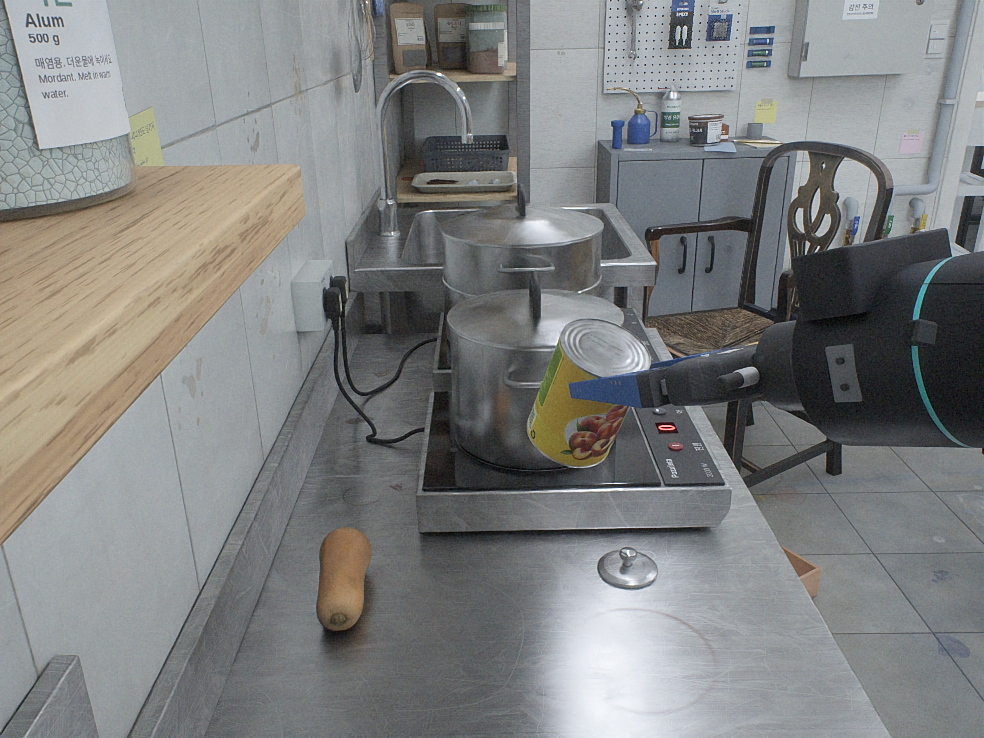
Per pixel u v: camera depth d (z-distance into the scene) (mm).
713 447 1226
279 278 1125
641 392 547
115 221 249
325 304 1214
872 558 2172
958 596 2030
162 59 736
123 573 635
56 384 148
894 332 414
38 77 243
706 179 2742
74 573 562
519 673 811
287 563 983
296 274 1223
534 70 2920
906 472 2574
